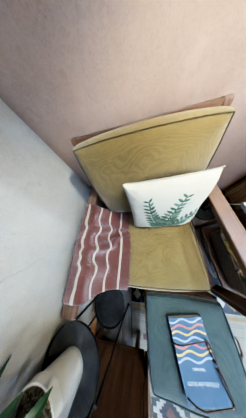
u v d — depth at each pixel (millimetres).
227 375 313
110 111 353
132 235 571
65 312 333
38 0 192
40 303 381
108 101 328
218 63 259
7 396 278
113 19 208
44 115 364
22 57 251
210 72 273
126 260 499
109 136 287
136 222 504
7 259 303
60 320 456
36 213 397
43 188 435
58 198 508
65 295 348
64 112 356
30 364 334
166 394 327
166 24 213
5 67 265
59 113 359
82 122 385
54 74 276
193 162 319
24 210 358
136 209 403
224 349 338
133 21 210
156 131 261
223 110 230
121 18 207
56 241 474
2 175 309
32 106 340
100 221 541
